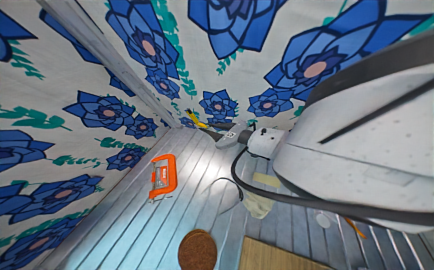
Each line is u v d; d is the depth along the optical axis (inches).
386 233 12.58
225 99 10.12
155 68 8.81
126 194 14.17
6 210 7.16
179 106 14.16
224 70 7.22
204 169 16.66
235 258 10.92
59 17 5.89
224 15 4.66
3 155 6.26
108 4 5.47
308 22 4.19
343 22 3.96
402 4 3.32
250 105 9.94
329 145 2.47
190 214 13.06
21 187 7.35
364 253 11.47
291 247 11.86
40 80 6.37
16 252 8.43
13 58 5.43
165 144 19.54
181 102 12.99
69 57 6.99
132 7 5.31
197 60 7.07
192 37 5.84
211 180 15.66
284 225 12.71
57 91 7.10
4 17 4.90
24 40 5.50
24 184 7.41
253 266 10.32
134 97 12.17
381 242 12.07
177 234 11.90
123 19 5.94
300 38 4.69
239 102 9.97
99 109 9.61
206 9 4.64
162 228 12.17
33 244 9.20
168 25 5.62
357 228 12.77
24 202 7.75
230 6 4.36
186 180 15.54
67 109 7.83
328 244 11.81
